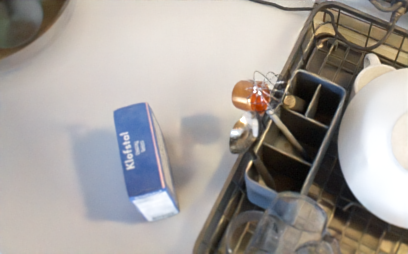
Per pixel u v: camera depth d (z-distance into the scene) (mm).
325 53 1080
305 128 917
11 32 1064
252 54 1050
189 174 955
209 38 1063
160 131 919
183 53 1050
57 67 1036
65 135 983
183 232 916
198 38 1063
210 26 1074
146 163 813
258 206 959
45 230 916
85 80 1026
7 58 913
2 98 1010
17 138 980
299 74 910
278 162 907
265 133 857
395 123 838
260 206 927
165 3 1094
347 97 1043
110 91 1017
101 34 1065
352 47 962
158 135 868
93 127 989
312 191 970
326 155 994
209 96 1014
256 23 1077
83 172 956
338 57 1052
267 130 862
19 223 920
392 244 934
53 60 1042
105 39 1061
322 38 1086
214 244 921
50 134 983
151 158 816
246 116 735
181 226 920
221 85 1023
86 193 941
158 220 923
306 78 914
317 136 923
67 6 954
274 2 1097
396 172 831
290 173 927
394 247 932
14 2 1091
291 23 1077
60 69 1035
